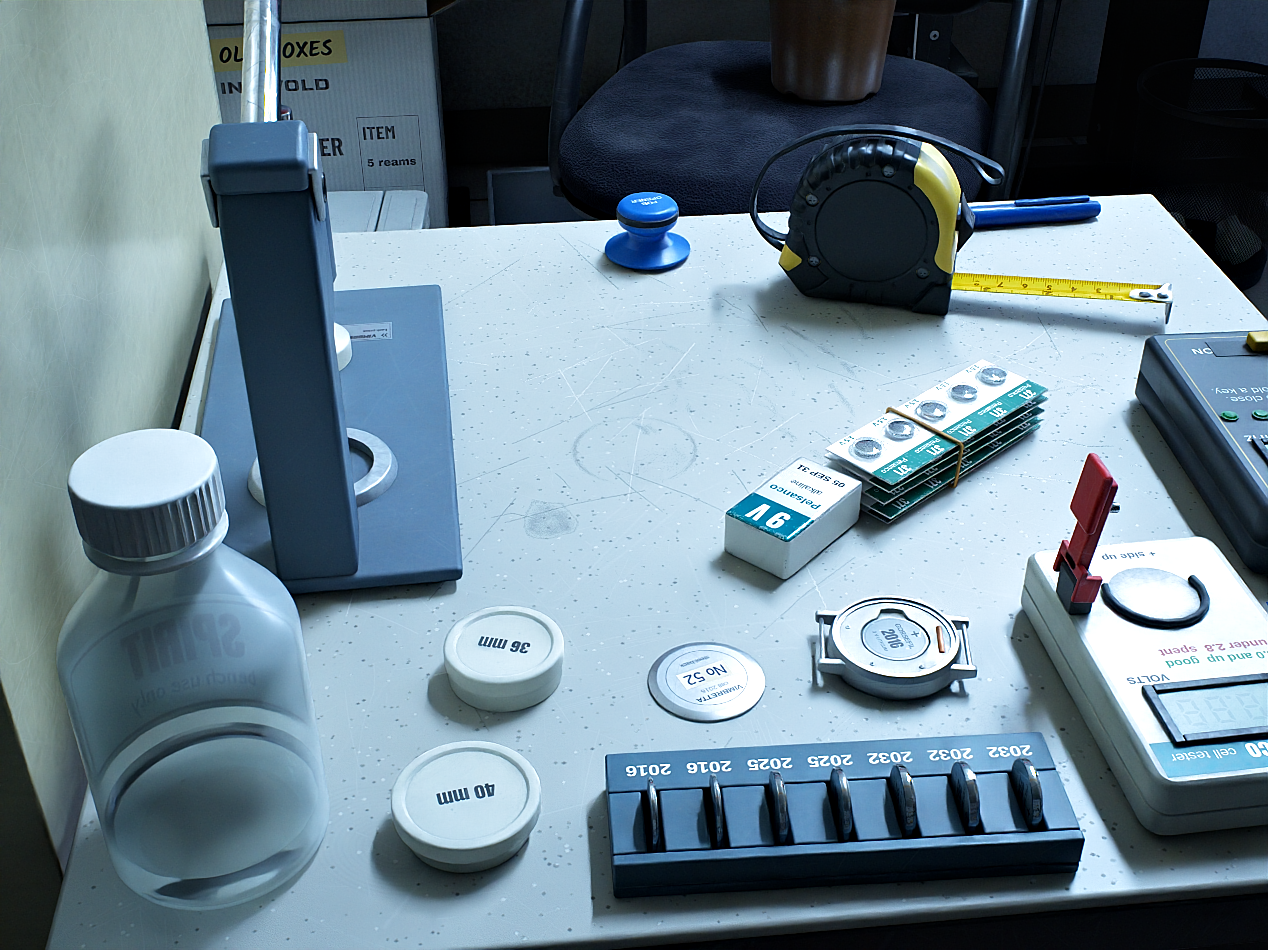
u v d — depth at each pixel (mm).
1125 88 2528
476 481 556
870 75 1676
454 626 470
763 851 395
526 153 2798
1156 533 528
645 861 393
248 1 465
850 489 522
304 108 2296
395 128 2327
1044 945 406
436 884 404
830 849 396
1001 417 556
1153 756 410
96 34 541
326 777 436
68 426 476
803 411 594
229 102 2279
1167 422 566
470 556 520
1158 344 580
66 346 479
